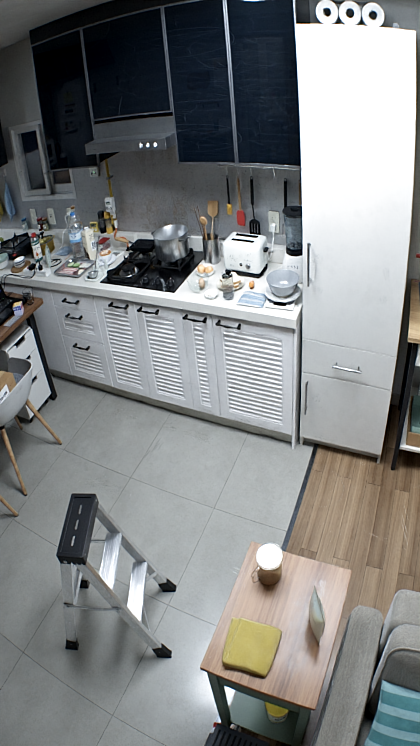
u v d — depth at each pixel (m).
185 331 2.727
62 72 2.431
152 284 2.766
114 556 1.802
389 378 2.307
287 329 2.410
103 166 3.077
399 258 1.974
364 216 1.956
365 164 1.834
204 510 2.547
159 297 2.657
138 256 3.110
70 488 2.742
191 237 3.041
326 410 2.597
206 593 2.149
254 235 2.705
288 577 1.375
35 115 3.089
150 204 3.078
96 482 2.768
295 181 2.566
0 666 1.827
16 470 2.656
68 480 2.794
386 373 2.301
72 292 2.996
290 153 2.162
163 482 2.731
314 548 2.275
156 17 2.045
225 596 2.127
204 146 2.338
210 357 2.742
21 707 1.670
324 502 2.491
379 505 2.414
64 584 1.653
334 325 2.307
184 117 2.296
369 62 1.596
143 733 1.610
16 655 1.885
